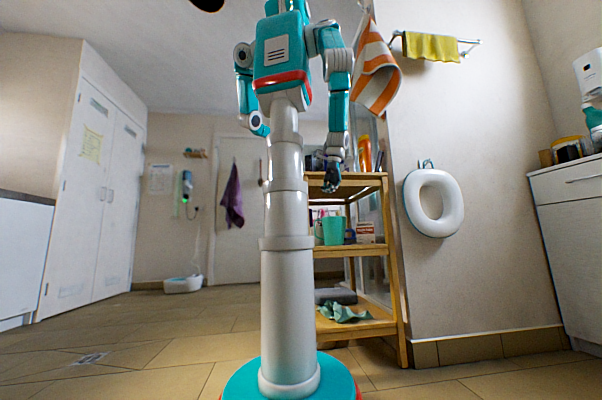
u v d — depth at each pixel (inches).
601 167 31.99
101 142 82.37
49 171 66.20
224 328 50.30
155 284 99.48
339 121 24.09
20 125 67.43
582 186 33.97
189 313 62.39
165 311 65.15
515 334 35.09
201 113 117.87
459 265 36.35
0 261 51.47
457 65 44.56
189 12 68.26
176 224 105.89
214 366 34.73
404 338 32.98
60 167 66.80
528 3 49.82
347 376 21.65
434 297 34.69
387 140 39.65
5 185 63.84
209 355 38.25
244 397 19.21
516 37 48.64
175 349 40.92
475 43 42.36
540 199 39.31
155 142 111.75
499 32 48.15
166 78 94.72
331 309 37.83
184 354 38.92
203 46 80.11
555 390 26.72
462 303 35.18
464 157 40.56
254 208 112.89
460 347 33.40
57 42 73.89
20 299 55.45
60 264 66.04
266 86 25.18
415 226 34.52
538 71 47.63
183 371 33.66
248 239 109.58
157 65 87.76
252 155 118.05
